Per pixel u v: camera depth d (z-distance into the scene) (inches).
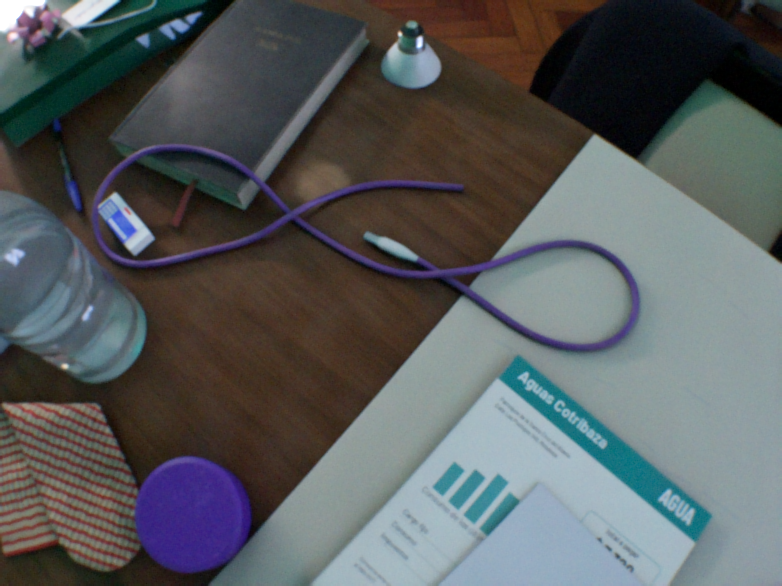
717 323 17.11
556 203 19.16
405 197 19.45
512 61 61.75
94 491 14.88
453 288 17.92
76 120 21.48
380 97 21.52
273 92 20.29
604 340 16.95
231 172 18.69
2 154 20.86
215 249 18.40
